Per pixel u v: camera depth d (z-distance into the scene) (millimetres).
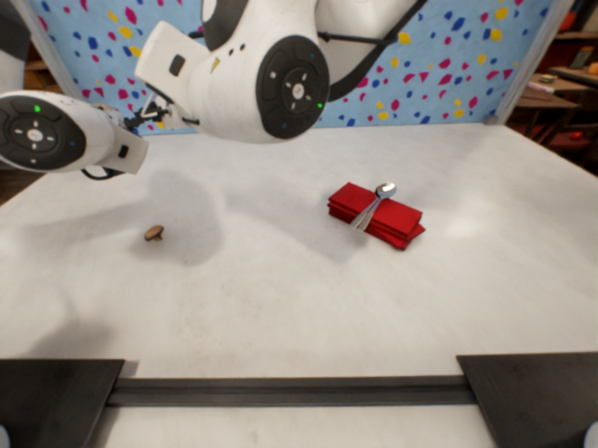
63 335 412
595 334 377
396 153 857
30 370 339
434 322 404
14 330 422
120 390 327
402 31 825
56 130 228
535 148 847
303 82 178
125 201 705
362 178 744
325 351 377
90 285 488
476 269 479
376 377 322
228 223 613
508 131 962
